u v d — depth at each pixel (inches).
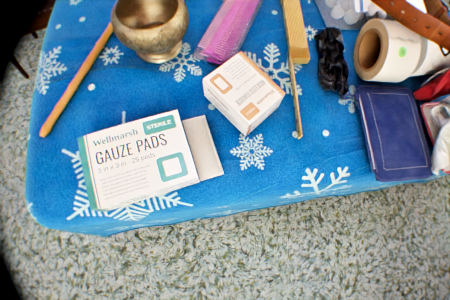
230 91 14.78
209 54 16.80
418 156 17.04
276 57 18.39
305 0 20.41
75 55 15.72
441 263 44.03
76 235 35.00
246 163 15.99
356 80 19.12
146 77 16.25
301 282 39.04
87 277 33.87
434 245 44.83
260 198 17.18
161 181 13.15
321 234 41.74
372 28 16.49
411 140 17.17
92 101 15.20
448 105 17.03
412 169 16.83
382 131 16.96
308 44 19.19
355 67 19.22
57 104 14.17
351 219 42.95
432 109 17.39
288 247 39.91
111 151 13.06
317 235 41.34
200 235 38.25
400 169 16.70
